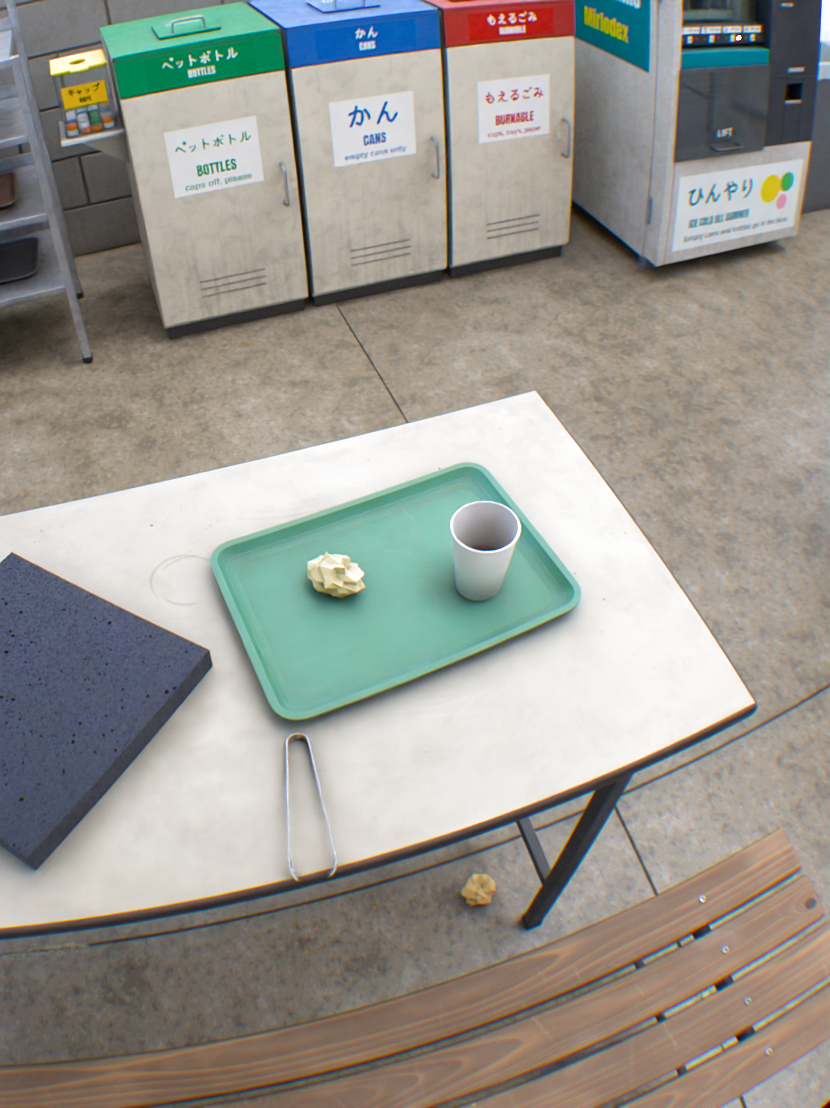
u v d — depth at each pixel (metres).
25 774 0.801
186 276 2.612
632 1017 0.675
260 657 0.897
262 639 0.931
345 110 2.388
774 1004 0.611
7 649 0.940
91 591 1.036
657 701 0.757
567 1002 0.721
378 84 2.356
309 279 2.724
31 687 0.892
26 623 0.968
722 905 0.752
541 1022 0.709
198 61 2.251
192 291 2.643
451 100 2.411
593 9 2.467
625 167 2.576
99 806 0.792
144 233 2.618
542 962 0.775
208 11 2.532
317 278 2.684
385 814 0.734
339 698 0.845
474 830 0.702
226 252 2.587
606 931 0.782
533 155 2.548
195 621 0.974
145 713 0.845
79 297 3.060
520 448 1.109
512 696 0.811
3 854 0.756
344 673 0.876
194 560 1.052
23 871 0.738
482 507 0.917
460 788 0.739
